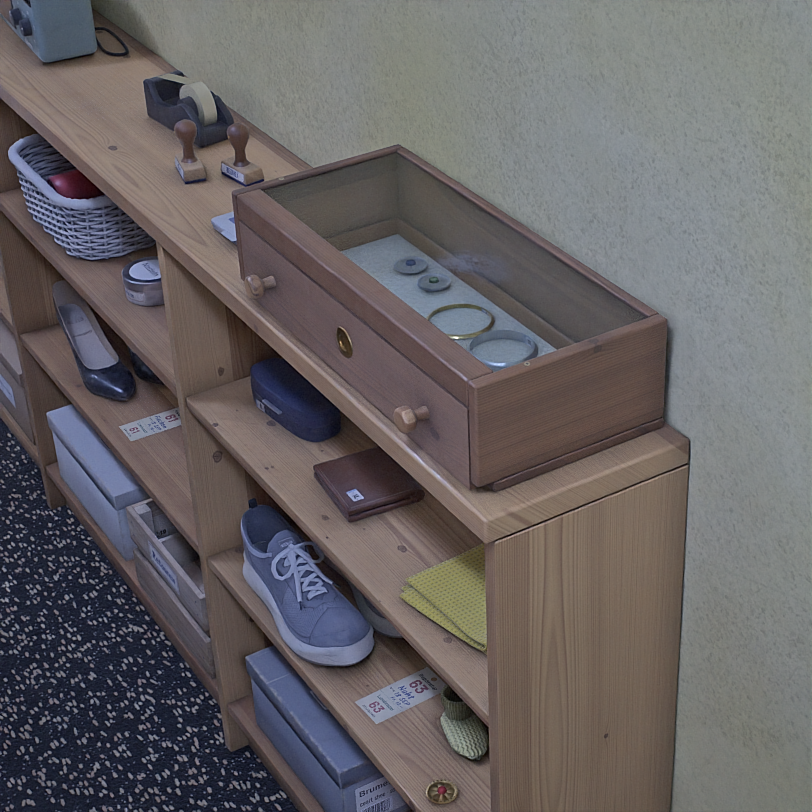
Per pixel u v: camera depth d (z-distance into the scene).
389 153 1.978
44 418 3.097
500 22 1.744
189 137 2.203
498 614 1.648
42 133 2.430
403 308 1.665
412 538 2.006
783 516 1.589
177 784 2.586
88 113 2.429
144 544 2.721
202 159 2.281
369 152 1.975
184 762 2.624
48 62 2.587
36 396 3.068
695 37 1.479
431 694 2.173
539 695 1.737
